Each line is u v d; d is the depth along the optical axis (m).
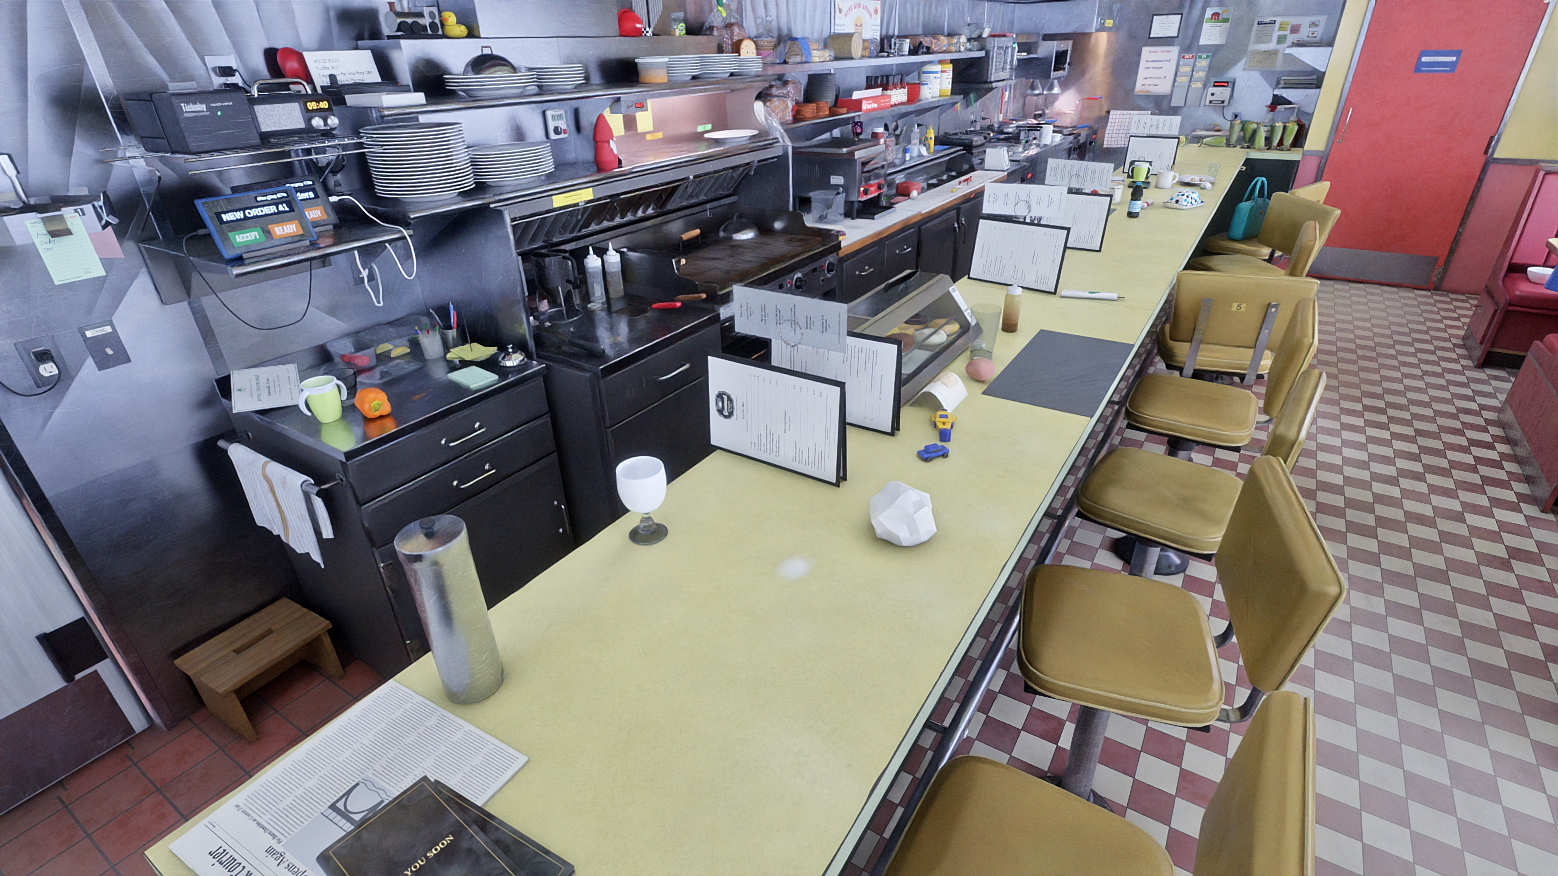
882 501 1.339
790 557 1.318
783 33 3.906
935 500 1.469
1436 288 5.487
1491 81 4.902
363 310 2.382
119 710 2.108
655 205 3.072
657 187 2.739
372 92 1.958
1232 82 6.853
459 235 2.290
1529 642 2.363
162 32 1.807
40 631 1.917
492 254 2.241
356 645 2.372
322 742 0.980
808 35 4.102
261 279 2.090
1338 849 1.783
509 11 2.366
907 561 1.300
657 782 0.922
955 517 1.415
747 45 3.231
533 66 2.381
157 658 2.120
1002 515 1.417
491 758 0.952
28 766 1.962
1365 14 5.105
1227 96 6.911
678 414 2.607
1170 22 7.018
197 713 2.237
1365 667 2.287
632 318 2.619
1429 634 2.404
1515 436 3.431
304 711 2.234
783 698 1.035
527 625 1.179
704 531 1.394
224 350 2.079
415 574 0.931
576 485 2.506
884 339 1.631
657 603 1.218
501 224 2.161
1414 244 5.451
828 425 1.477
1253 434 3.620
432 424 1.982
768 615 1.186
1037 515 1.442
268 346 2.172
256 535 2.268
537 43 2.440
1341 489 3.170
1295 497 1.366
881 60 4.177
